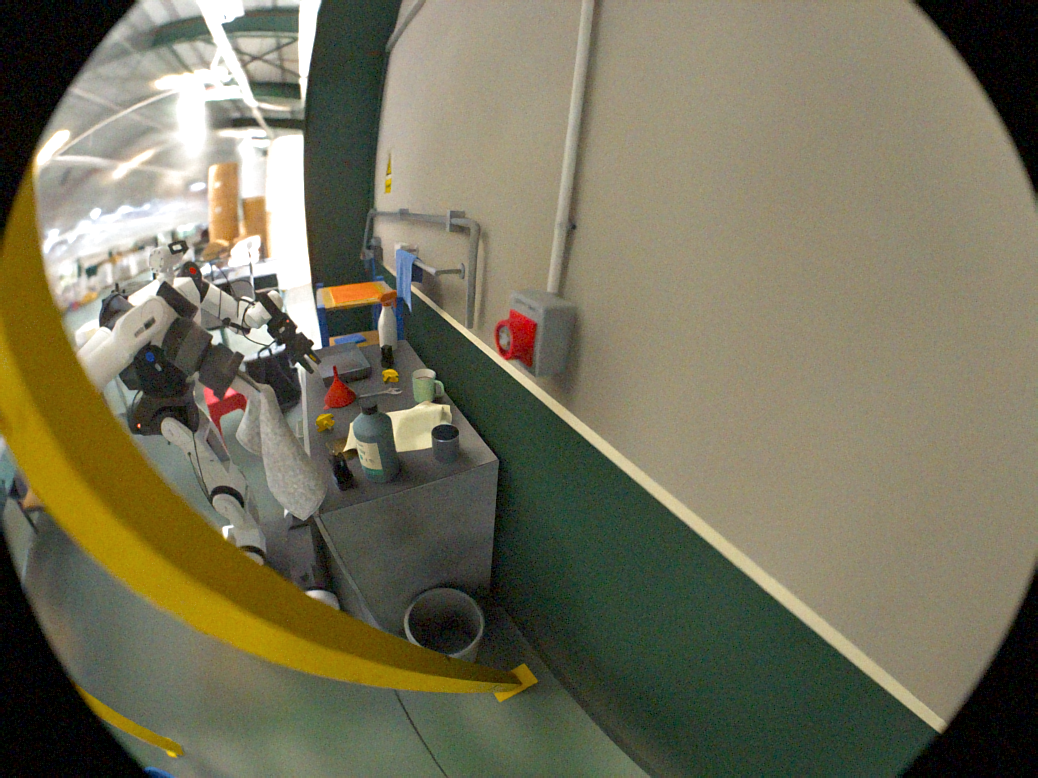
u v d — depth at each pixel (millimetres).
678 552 460
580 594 727
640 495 516
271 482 561
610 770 607
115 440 83
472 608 975
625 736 655
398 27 1091
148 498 98
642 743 583
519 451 837
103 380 224
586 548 672
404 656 333
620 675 637
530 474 814
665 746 497
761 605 328
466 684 498
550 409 688
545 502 780
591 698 791
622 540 570
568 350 601
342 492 694
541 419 724
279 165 4282
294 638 170
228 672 616
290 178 4544
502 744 718
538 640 1036
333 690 771
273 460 538
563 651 880
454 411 1047
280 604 181
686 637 451
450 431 876
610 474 571
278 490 570
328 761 478
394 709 778
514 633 1171
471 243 755
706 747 377
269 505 1489
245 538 926
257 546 972
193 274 673
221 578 132
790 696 248
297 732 539
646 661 548
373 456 699
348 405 998
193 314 385
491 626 1190
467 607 1004
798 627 270
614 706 683
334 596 1062
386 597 901
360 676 255
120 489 75
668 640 490
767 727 263
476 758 652
